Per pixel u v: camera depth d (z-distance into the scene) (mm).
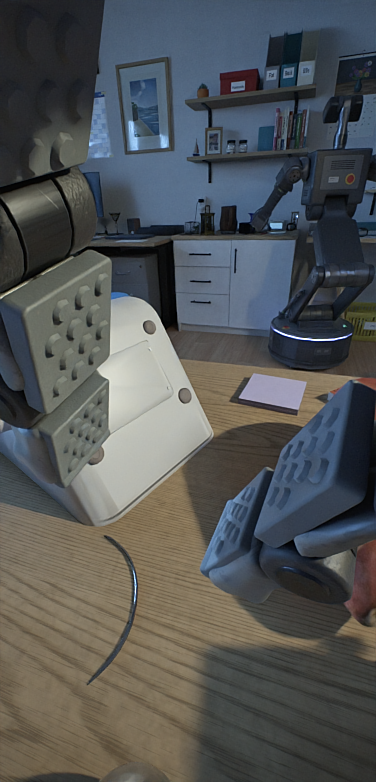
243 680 166
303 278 2795
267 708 157
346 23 2008
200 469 298
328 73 2138
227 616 192
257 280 2386
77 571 219
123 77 2465
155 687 165
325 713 155
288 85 2060
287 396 389
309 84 2023
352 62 2079
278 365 2165
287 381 420
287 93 2108
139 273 2517
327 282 1640
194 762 142
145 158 2699
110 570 218
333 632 183
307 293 1776
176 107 2468
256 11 2096
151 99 2481
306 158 1687
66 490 245
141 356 293
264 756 143
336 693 161
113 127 2657
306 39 2082
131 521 252
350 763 141
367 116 2181
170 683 166
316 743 146
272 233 2283
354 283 1649
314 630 185
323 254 1658
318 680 165
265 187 2552
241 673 169
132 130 2619
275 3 2054
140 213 2928
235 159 2453
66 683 167
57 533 244
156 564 221
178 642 182
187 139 2548
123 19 2307
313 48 2093
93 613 196
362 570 169
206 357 2311
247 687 164
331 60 2105
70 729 153
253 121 2374
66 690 165
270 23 2104
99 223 3084
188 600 201
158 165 2696
